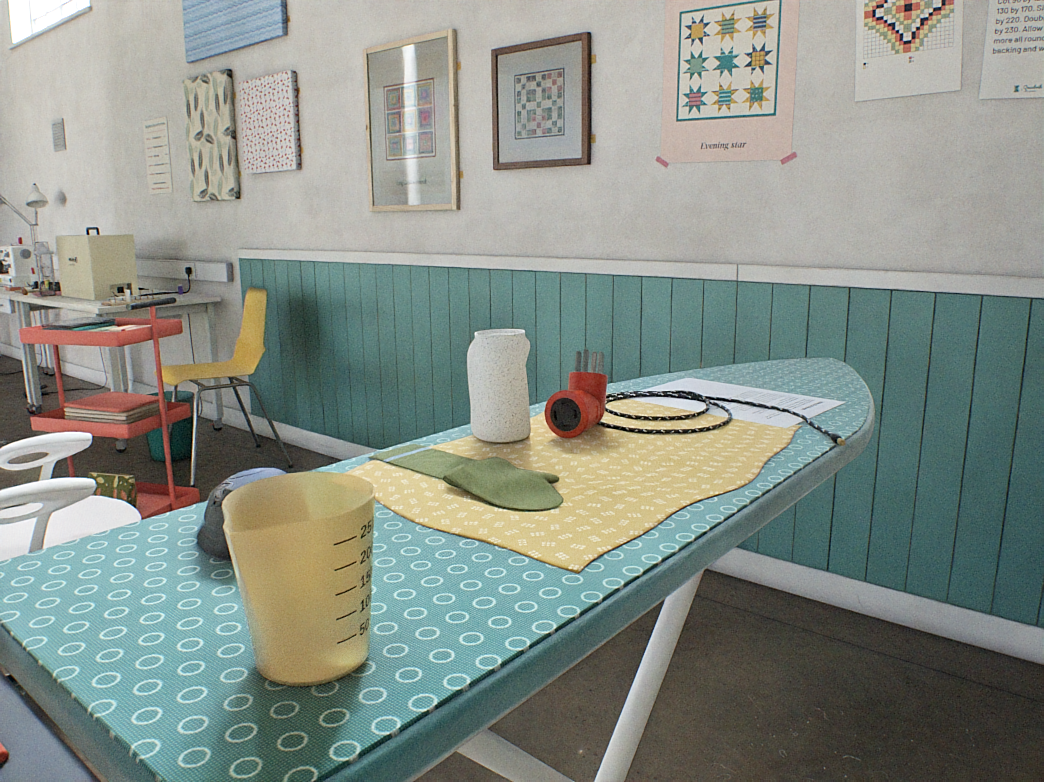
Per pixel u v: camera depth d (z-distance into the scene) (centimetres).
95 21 474.4
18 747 37.2
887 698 185.7
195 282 443.6
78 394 526.1
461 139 296.4
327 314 366.8
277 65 361.8
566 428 84.7
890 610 220.6
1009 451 194.7
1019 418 192.0
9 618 47.0
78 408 270.6
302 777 33.6
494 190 290.3
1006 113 183.3
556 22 260.5
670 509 64.4
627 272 258.1
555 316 280.9
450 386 321.7
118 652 43.5
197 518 63.5
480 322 304.9
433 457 78.3
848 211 211.3
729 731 175.4
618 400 102.5
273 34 354.5
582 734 175.4
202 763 34.4
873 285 209.2
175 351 473.3
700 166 236.8
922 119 195.5
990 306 192.2
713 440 83.9
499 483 68.1
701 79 231.4
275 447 399.7
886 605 221.1
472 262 301.6
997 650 203.5
